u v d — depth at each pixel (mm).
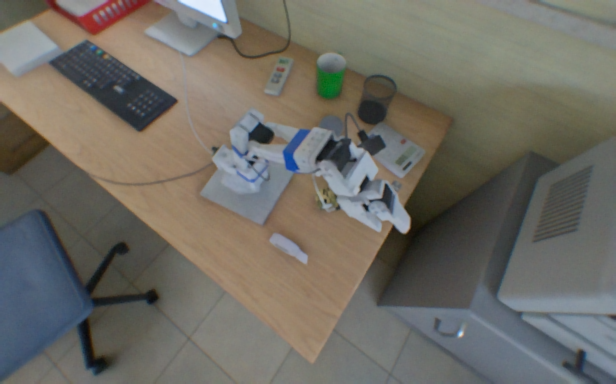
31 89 747
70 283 796
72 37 848
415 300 774
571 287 354
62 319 749
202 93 741
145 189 609
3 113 1333
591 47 443
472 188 873
